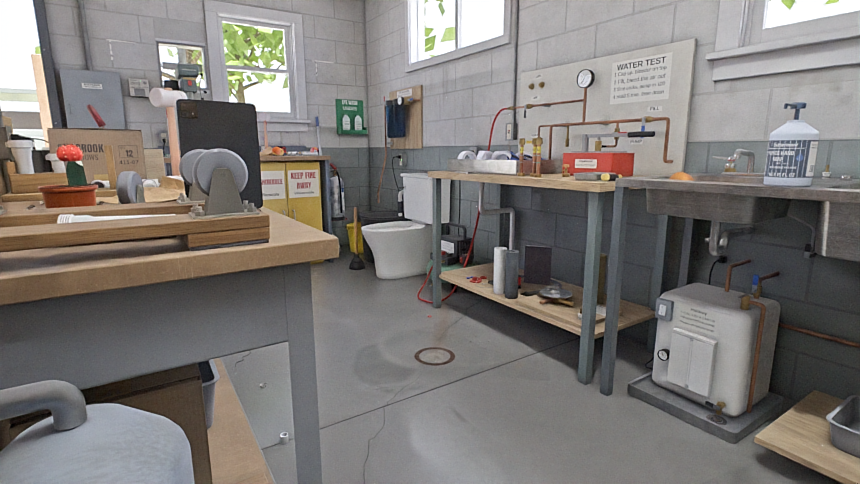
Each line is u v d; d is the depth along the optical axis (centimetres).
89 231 56.6
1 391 41.3
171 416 77.6
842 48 153.2
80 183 83.1
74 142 157.9
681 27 197.4
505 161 227.2
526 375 198.3
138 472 42.9
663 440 153.6
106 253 62.6
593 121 229.8
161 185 148.7
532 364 208.3
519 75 280.6
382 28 418.1
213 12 372.3
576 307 214.8
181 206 81.3
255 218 67.4
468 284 258.6
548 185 192.4
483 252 328.8
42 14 310.5
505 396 181.6
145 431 46.6
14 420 66.7
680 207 157.1
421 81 373.1
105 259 59.1
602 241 242.9
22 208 113.5
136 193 93.6
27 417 67.4
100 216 75.0
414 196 361.9
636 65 213.4
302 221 379.3
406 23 379.9
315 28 420.8
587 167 209.9
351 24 438.9
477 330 247.9
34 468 39.7
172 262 60.2
